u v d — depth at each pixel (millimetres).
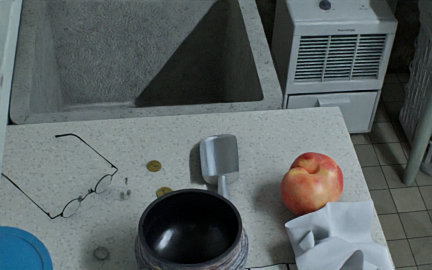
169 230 964
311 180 966
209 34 1606
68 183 1048
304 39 2081
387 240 2115
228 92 1632
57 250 962
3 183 1042
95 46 1590
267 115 1165
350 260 908
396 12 2462
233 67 1554
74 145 1102
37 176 1055
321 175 975
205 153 1090
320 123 1157
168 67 1656
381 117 2495
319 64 2174
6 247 824
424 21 2159
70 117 1203
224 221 955
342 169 1087
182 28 1586
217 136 1123
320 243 905
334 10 2093
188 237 967
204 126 1142
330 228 942
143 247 881
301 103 2257
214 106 1234
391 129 2454
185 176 1066
